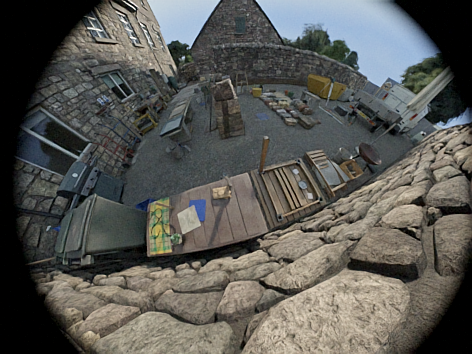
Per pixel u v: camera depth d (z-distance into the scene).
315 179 1.359
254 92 2.656
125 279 0.288
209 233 0.621
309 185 1.292
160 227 0.633
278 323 0.085
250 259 0.450
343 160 1.298
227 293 0.196
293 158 1.542
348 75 3.223
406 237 0.075
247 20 2.291
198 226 0.641
